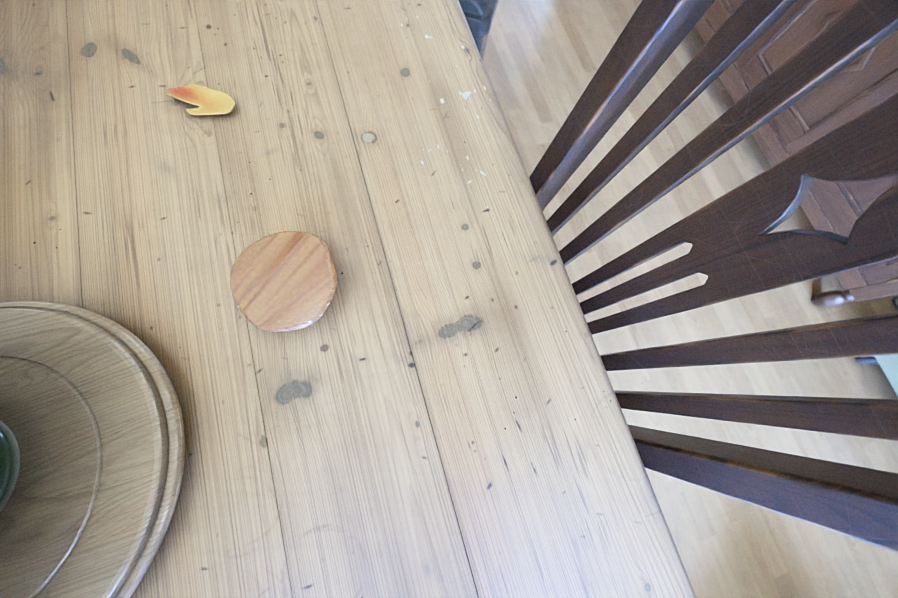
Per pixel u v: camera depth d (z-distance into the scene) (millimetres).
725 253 216
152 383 241
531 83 1336
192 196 301
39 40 328
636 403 336
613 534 261
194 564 234
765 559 968
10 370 231
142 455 225
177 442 235
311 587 236
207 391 262
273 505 247
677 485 998
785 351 197
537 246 319
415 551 247
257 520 243
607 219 311
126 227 289
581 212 1206
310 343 278
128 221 290
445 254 308
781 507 212
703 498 995
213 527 240
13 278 271
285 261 264
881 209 147
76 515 213
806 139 1078
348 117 336
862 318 165
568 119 311
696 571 944
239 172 311
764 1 167
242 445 255
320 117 334
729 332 1138
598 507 265
